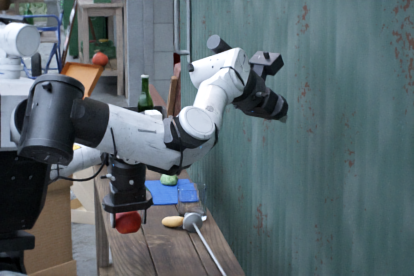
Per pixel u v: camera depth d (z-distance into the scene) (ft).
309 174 8.332
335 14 7.515
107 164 8.475
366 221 6.870
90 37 37.690
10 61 7.009
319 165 8.046
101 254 13.795
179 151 6.750
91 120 6.481
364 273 6.946
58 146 6.314
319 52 7.884
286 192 9.140
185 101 15.486
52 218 14.706
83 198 17.933
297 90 8.670
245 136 11.018
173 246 9.139
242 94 7.671
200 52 13.843
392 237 6.366
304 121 8.473
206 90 7.268
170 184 11.048
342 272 7.468
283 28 9.066
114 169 8.376
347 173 7.296
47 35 31.687
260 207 10.398
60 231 14.847
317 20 8.017
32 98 6.641
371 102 6.693
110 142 6.570
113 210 8.587
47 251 14.719
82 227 17.798
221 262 8.722
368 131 6.751
